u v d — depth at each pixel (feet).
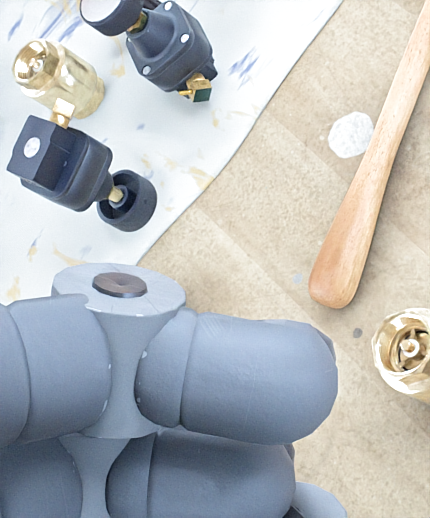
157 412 0.401
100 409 0.390
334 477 2.225
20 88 3.178
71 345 0.379
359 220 2.338
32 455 0.413
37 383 0.369
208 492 0.426
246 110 2.703
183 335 0.399
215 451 0.432
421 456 2.147
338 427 2.264
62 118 2.515
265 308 2.466
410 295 2.296
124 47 3.013
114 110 2.941
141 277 0.426
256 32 2.785
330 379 0.406
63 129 2.490
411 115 2.461
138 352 0.397
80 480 0.425
